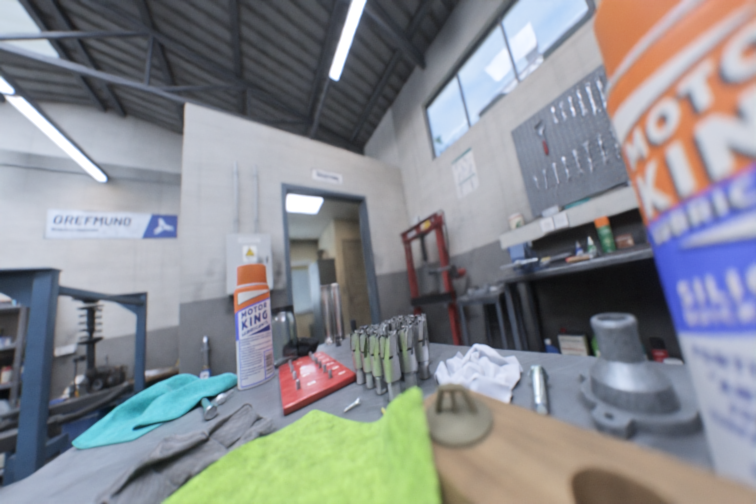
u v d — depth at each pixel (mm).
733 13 68
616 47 107
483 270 2113
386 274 2613
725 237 75
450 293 2060
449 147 2420
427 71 2665
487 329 2009
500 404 143
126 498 146
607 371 153
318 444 195
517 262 1106
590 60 1348
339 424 221
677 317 99
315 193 2188
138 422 314
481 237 2120
